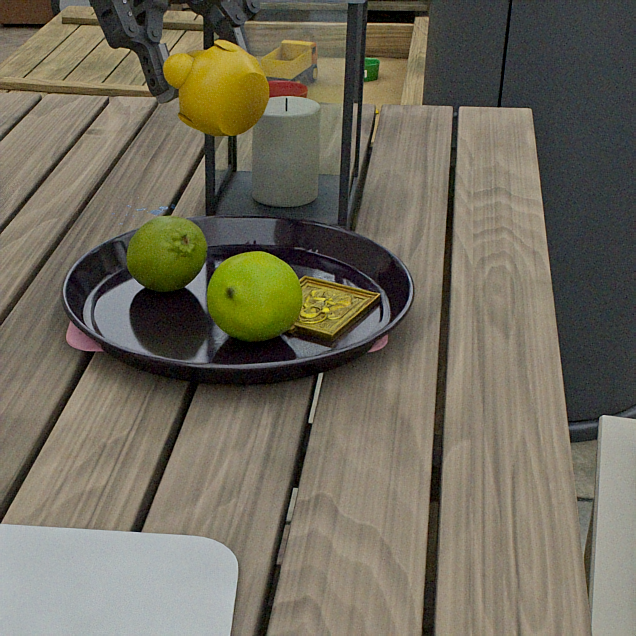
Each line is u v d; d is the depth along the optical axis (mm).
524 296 946
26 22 4766
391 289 944
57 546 692
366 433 788
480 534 692
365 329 901
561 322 2006
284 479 747
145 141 1300
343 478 745
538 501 716
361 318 916
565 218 1916
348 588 657
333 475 749
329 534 698
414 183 1161
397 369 857
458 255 1016
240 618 640
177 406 828
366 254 986
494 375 844
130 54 3451
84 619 637
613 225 1919
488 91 1885
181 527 710
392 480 741
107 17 856
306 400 828
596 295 1980
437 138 1267
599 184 1883
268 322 854
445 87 1962
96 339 864
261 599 655
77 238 1083
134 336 908
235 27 896
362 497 728
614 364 2059
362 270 987
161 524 713
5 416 826
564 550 676
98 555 683
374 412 809
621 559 1115
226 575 663
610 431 1298
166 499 735
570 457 755
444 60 1949
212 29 909
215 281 864
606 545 1133
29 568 676
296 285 864
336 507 720
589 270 1957
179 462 769
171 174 1211
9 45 4579
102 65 3359
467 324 910
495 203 1109
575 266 1954
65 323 941
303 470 756
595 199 1895
